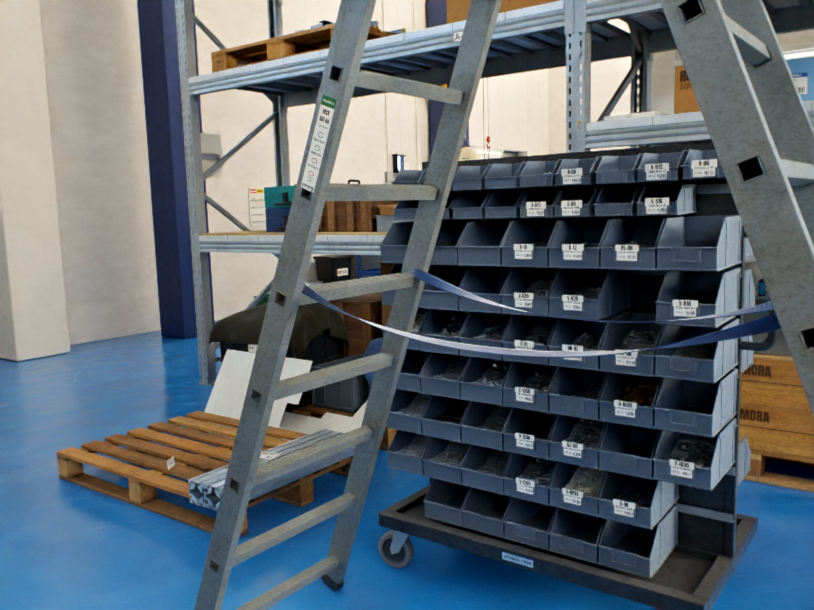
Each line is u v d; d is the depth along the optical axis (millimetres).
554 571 2044
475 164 2376
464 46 1735
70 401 4823
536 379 2226
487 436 2185
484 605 2205
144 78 6992
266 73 4457
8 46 6011
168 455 3273
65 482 3338
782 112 1357
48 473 3463
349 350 4901
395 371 2020
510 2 3476
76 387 5220
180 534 2757
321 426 3765
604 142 3267
